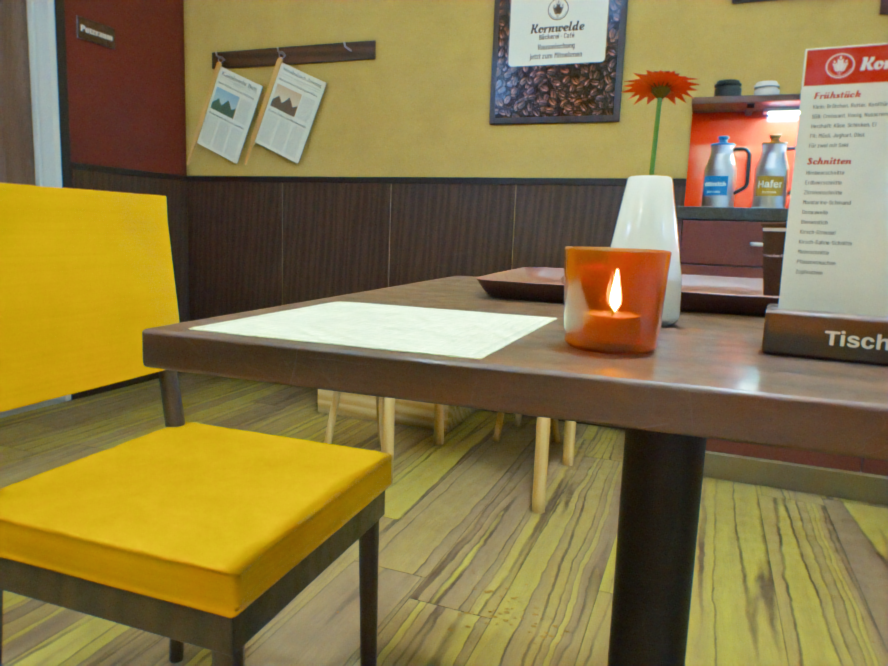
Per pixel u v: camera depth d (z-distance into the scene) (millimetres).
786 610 1515
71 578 795
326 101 3220
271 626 1387
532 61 2819
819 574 1684
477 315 599
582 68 2749
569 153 2830
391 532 1832
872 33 2391
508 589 1563
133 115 3220
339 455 1069
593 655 1329
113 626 1368
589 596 1544
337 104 3200
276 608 804
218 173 3501
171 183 3477
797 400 335
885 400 332
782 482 2253
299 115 3230
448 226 3063
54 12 2800
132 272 1103
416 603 1491
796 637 1413
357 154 3193
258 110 3366
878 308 448
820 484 2211
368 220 3209
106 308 1049
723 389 347
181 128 3514
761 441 343
